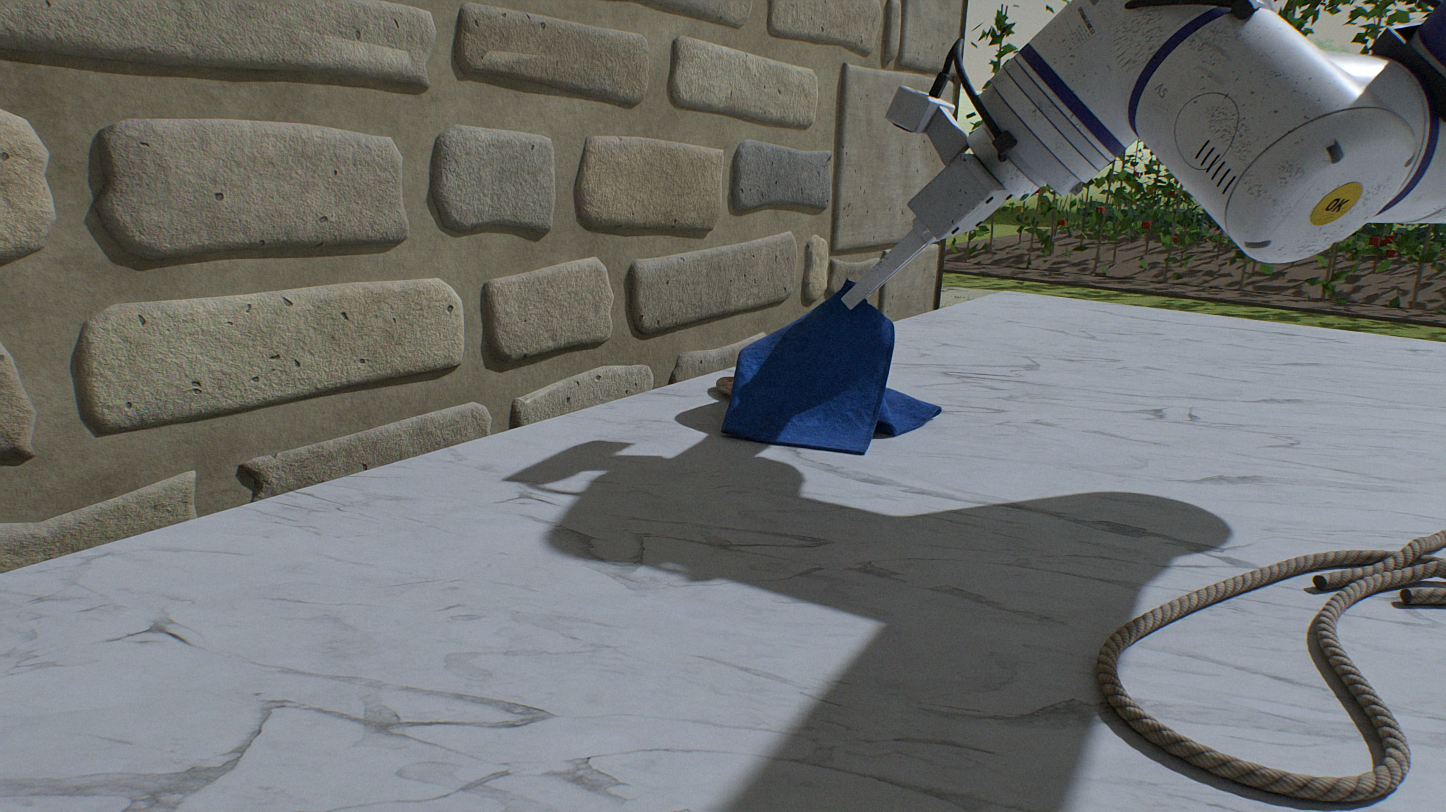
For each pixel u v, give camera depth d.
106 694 0.367
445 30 0.745
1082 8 0.616
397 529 0.533
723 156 1.061
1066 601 0.474
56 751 0.332
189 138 0.600
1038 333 1.199
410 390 0.782
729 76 1.043
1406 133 0.499
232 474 0.670
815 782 0.332
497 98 0.799
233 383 0.654
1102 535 0.560
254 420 0.675
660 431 0.733
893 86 1.353
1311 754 0.356
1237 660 0.423
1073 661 0.418
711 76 1.018
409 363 0.769
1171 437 0.765
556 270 0.884
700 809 0.316
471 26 0.759
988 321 1.273
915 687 0.393
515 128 0.821
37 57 0.532
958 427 0.772
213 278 0.633
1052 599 0.476
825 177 1.247
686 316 1.056
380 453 0.763
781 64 1.122
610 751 0.345
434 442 0.804
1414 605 0.482
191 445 0.642
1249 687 0.401
